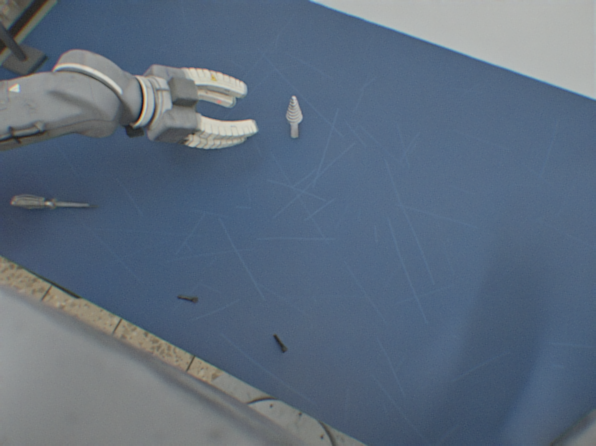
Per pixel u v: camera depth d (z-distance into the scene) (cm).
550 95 91.8
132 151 88.1
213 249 80.5
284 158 87.2
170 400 9.1
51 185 85.6
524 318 75.4
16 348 9.4
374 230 81.5
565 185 84.3
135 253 80.5
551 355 73.2
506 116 90.0
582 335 74.3
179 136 67.9
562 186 84.2
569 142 87.7
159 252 80.5
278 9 101.1
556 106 90.8
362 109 91.1
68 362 9.3
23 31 152.0
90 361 9.3
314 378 72.4
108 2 102.5
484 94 92.0
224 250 80.5
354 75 94.2
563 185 84.3
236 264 79.5
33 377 9.2
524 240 80.5
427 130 89.1
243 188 84.9
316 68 95.0
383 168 86.1
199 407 9.2
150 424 8.9
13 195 85.0
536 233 80.9
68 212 83.5
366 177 85.4
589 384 71.5
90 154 88.0
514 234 80.9
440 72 94.2
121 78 59.3
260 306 76.7
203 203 83.9
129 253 80.5
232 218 82.7
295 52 96.6
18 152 88.4
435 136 88.5
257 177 85.7
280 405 124.0
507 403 70.6
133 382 9.2
